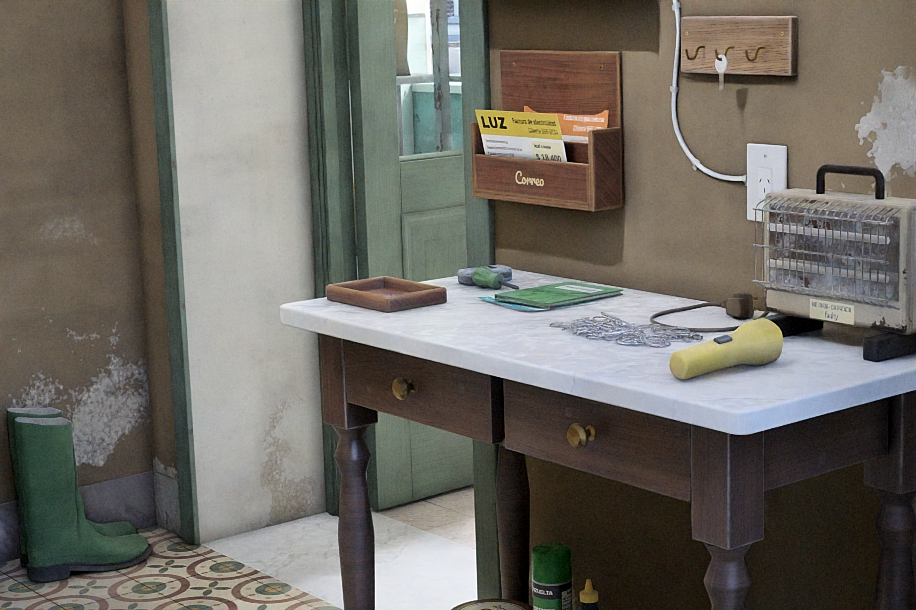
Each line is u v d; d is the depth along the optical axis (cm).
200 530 414.1
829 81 246.0
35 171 398.9
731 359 219.3
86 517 417.6
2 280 397.2
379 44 416.4
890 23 236.4
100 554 396.0
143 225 414.3
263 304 417.2
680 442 215.2
